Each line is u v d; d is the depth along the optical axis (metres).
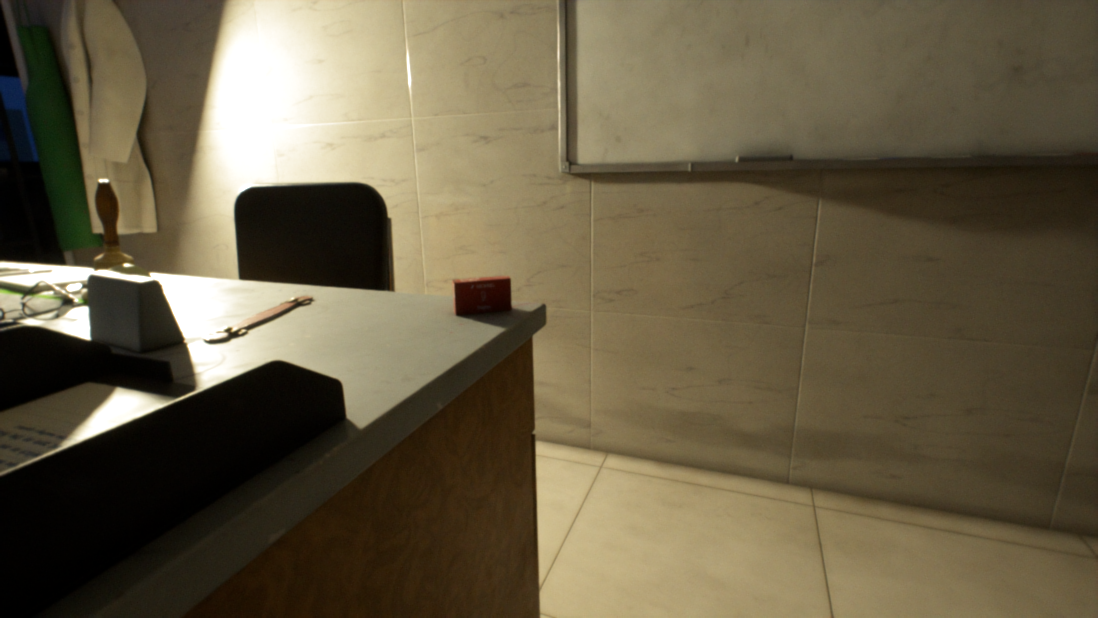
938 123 1.233
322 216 1.174
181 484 0.270
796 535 1.370
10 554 0.207
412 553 0.447
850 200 1.350
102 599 0.224
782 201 1.406
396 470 0.417
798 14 1.280
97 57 2.065
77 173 2.328
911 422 1.423
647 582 1.230
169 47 2.045
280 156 1.978
